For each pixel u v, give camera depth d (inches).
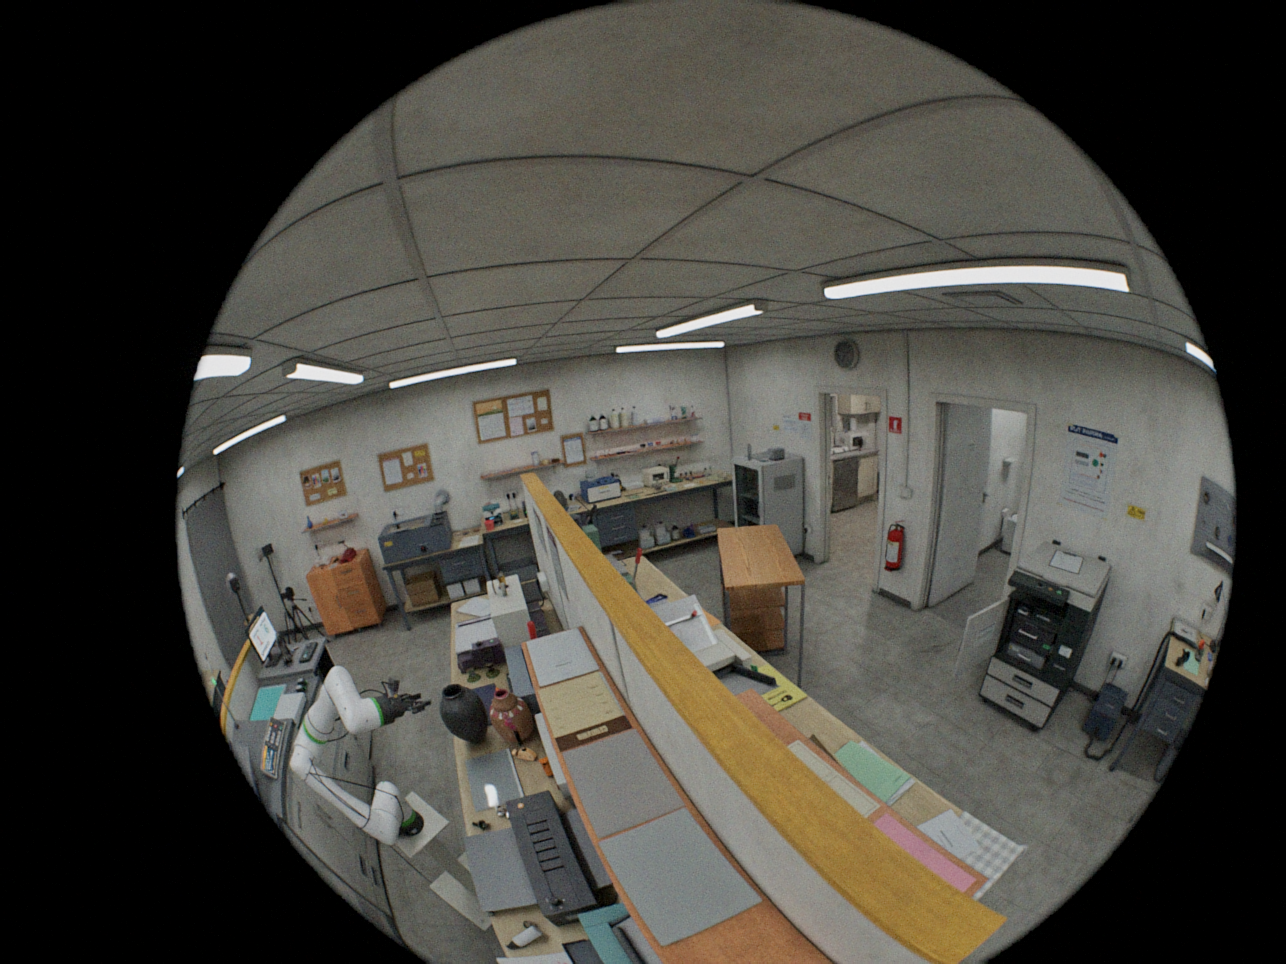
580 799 34.16
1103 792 53.45
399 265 27.35
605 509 190.17
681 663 34.01
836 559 203.43
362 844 50.17
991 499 183.54
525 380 182.94
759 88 12.39
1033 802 63.70
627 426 208.16
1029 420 98.75
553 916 30.51
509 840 41.83
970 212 24.79
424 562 156.80
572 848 41.13
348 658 133.45
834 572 190.83
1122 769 55.73
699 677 32.18
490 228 26.34
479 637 87.21
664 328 112.25
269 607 134.77
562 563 68.31
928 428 132.49
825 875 15.88
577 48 7.58
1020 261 33.06
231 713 38.40
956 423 132.30
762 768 23.21
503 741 62.89
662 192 25.66
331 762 59.21
